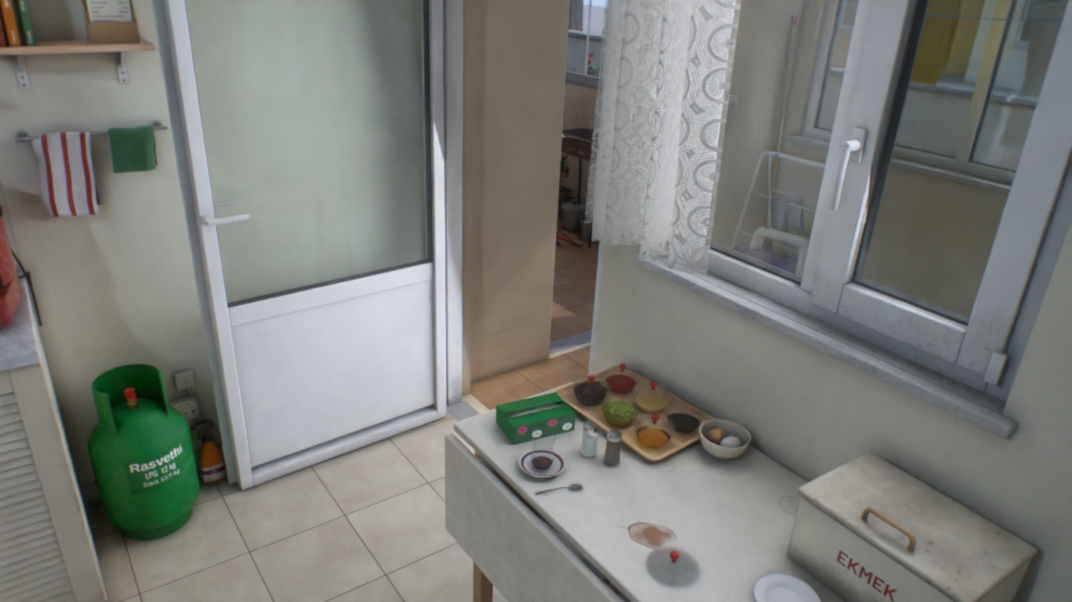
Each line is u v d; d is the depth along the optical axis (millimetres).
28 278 2143
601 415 1864
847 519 1296
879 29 1353
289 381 2645
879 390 1476
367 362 2827
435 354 3010
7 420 1788
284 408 2671
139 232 2347
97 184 2198
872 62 1377
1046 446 1237
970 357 1342
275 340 2553
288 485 2706
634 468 1675
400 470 2816
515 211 3218
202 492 2649
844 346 1505
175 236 2417
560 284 4553
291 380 2649
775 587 1353
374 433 2945
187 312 2530
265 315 2491
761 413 1744
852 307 1521
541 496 1573
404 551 2426
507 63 2925
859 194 1456
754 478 1658
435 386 3077
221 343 2412
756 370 1730
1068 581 1250
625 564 1400
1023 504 1287
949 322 1380
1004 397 1325
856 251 1511
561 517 1514
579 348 3790
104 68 2129
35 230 2173
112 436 2260
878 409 1487
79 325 2339
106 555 2347
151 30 2165
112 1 1996
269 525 2509
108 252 2314
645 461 1701
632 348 2087
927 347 1406
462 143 2798
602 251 2138
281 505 2605
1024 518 1291
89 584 2062
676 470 1674
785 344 1645
